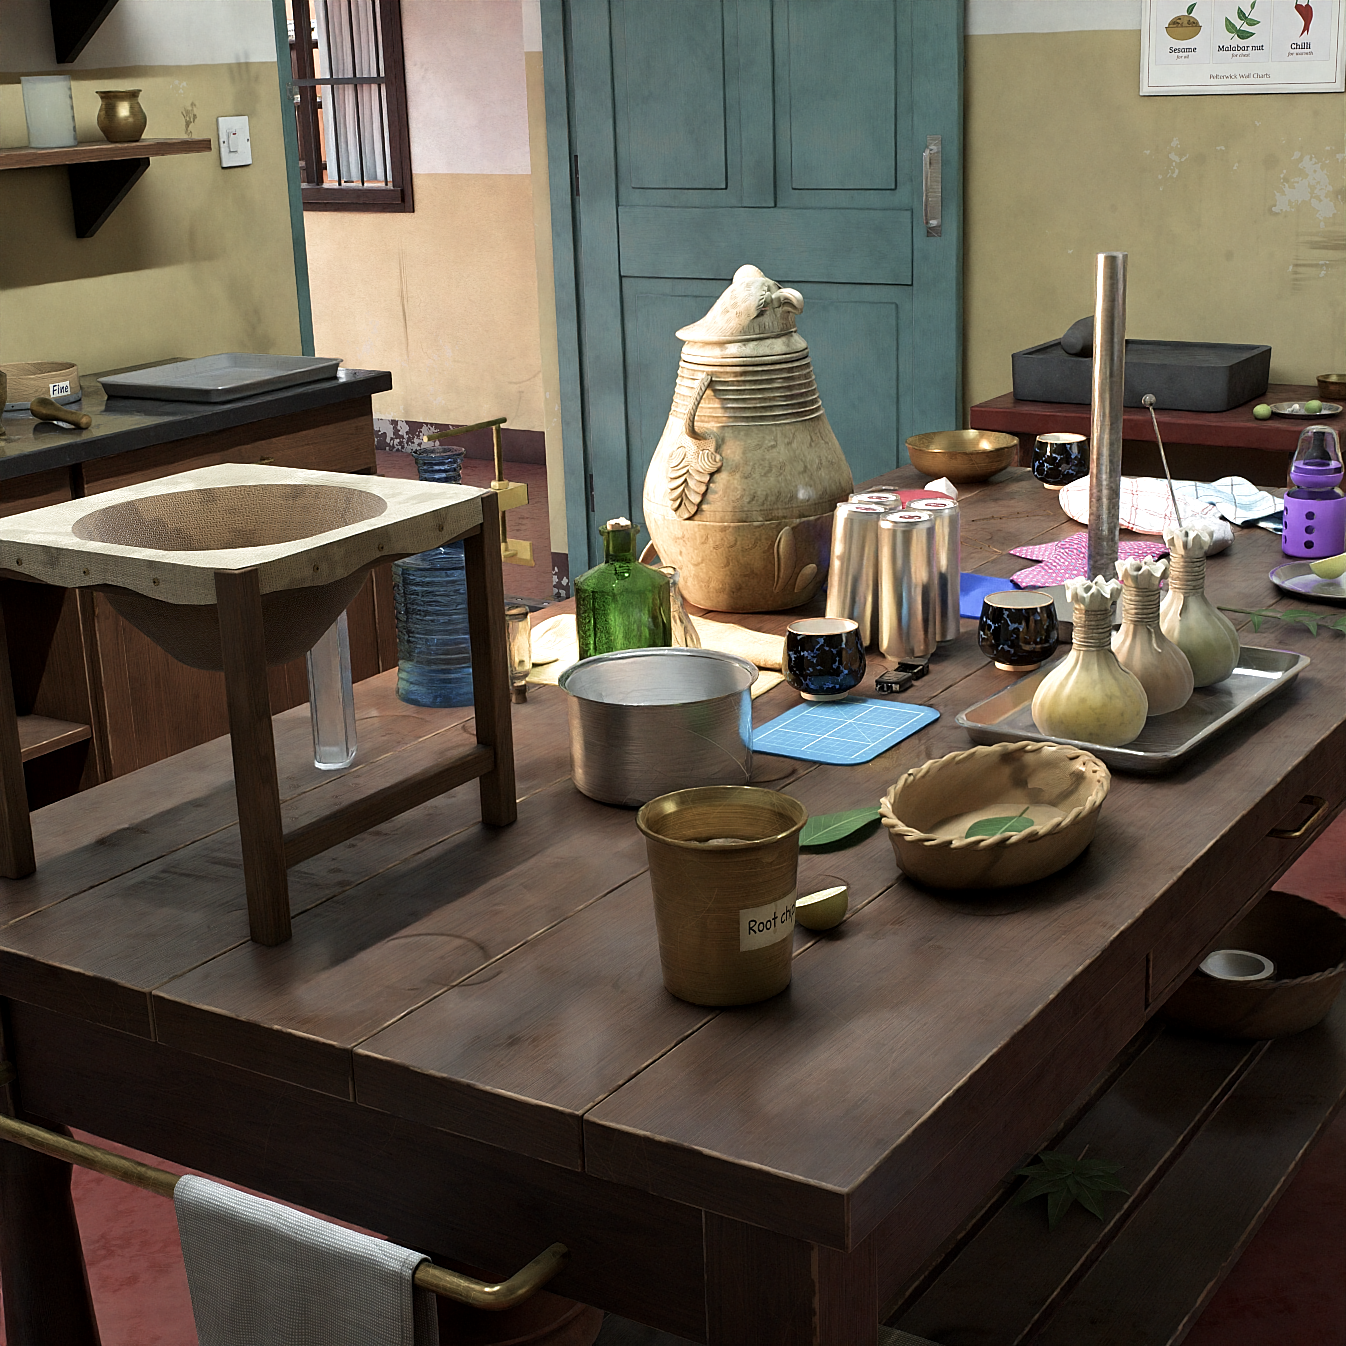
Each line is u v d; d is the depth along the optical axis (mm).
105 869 1666
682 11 4929
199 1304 1393
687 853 1350
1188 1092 2456
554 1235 1380
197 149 3862
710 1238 1293
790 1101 1263
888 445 4942
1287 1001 2516
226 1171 1548
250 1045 1403
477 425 5190
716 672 1854
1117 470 2187
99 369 4005
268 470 1772
